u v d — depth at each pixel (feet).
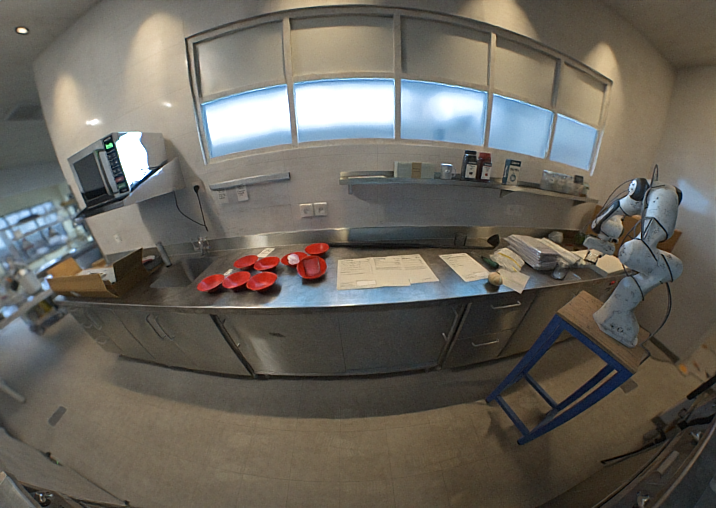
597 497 0.874
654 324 3.542
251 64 2.625
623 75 2.082
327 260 3.824
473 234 4.618
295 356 3.712
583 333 1.777
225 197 3.845
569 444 2.359
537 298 3.068
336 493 2.402
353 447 3.140
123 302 2.623
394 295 2.834
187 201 3.815
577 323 1.896
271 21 2.174
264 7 1.961
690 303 2.386
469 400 3.775
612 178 3.691
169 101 2.602
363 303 2.707
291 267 3.525
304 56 2.664
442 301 2.752
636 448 1.647
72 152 2.498
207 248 4.248
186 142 3.127
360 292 2.923
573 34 1.901
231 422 3.384
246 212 4.119
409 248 4.191
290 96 3.002
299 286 3.093
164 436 2.761
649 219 1.188
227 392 4.008
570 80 2.595
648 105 2.288
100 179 2.154
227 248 4.490
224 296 2.871
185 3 1.598
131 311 2.876
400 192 4.094
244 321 3.138
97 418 2.511
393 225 4.497
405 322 3.382
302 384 4.385
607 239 2.454
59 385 2.728
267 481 2.480
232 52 2.431
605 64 2.077
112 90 2.112
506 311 3.168
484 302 2.983
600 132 3.087
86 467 1.548
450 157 3.696
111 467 1.806
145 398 3.390
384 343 3.675
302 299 2.809
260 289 2.780
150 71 2.165
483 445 2.873
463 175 3.511
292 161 3.633
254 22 2.130
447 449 2.945
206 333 3.195
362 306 2.712
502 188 3.431
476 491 2.188
